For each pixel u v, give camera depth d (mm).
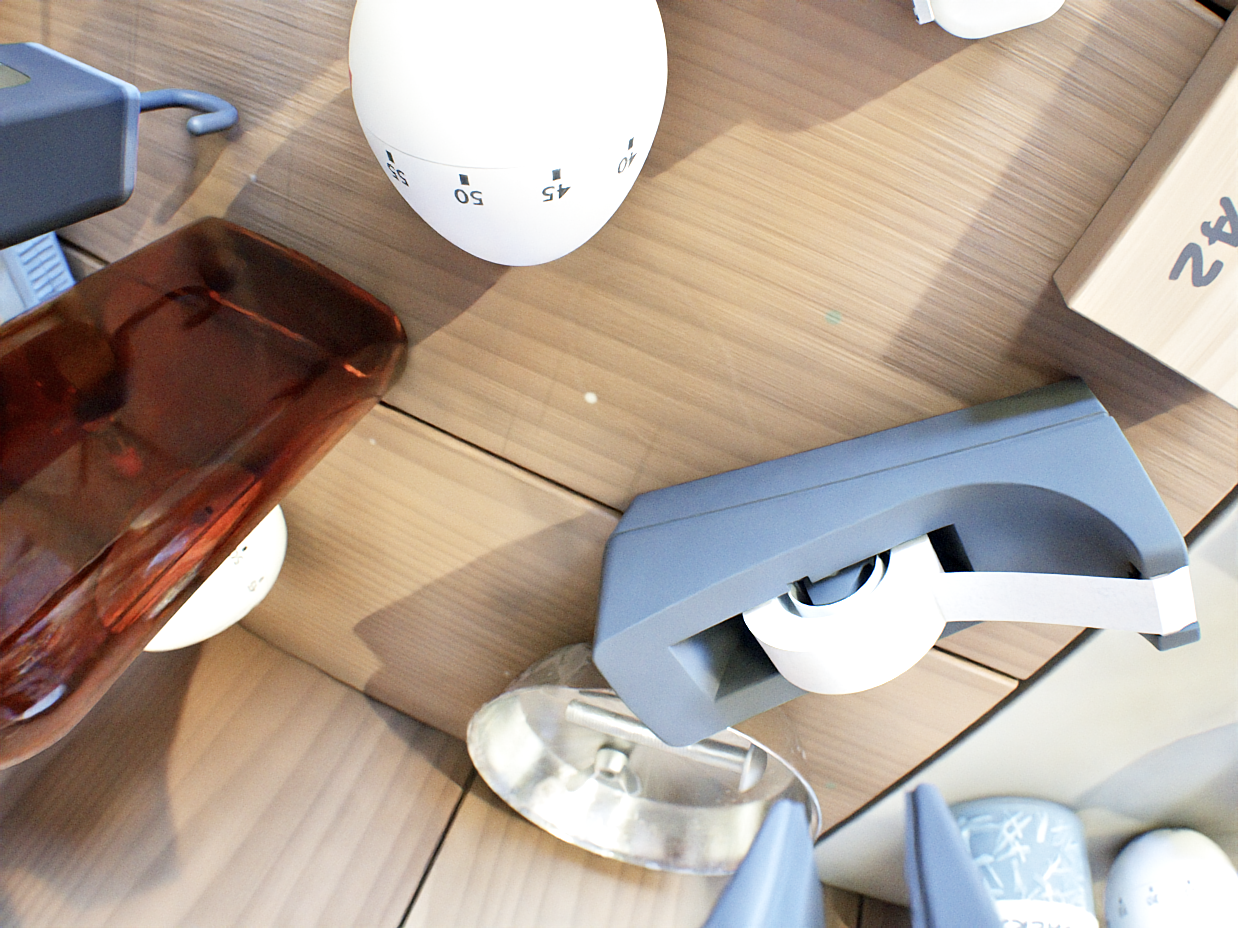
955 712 272
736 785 313
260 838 302
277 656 379
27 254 228
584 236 163
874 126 169
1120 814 288
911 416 208
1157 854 269
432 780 359
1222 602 215
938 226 178
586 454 245
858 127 170
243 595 266
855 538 184
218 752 326
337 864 307
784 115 173
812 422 217
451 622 317
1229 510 198
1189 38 139
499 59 116
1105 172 160
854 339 200
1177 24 139
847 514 185
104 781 289
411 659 343
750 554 191
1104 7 142
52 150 136
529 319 222
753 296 201
